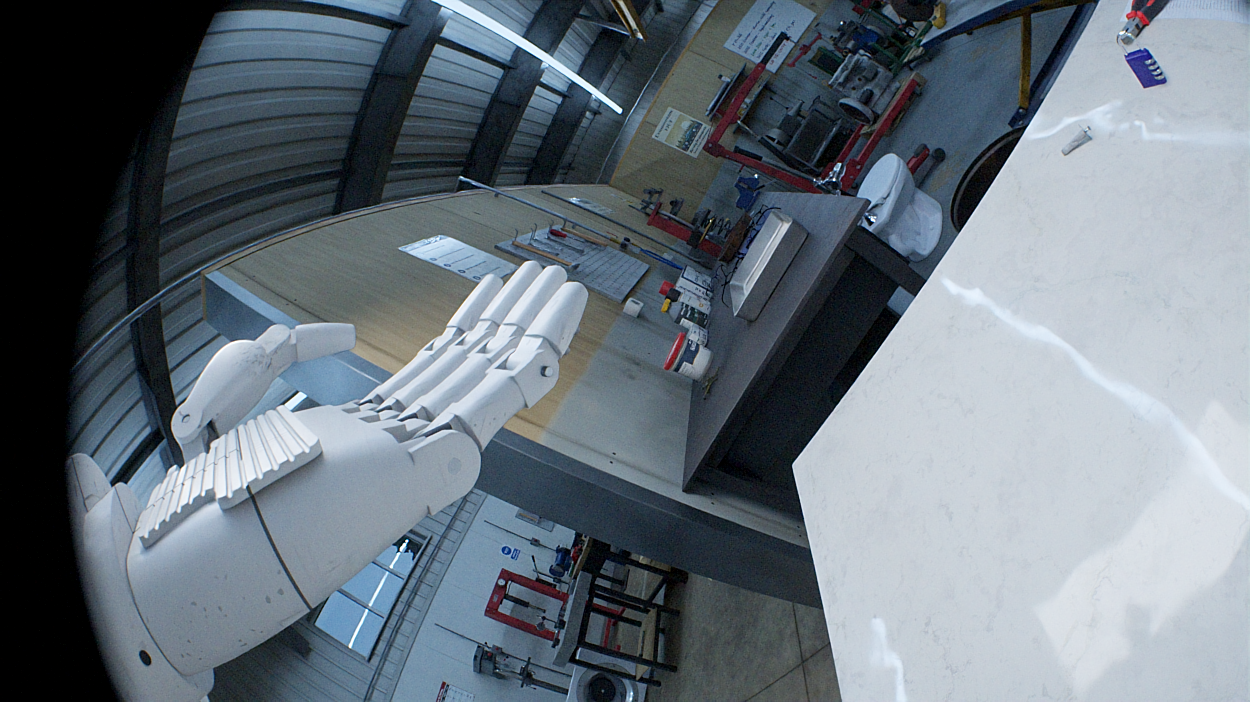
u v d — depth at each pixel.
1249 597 0.090
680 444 1.067
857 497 0.517
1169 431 0.183
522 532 5.611
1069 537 0.241
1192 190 0.160
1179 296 0.184
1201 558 0.134
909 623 0.354
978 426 0.374
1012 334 0.365
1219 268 0.143
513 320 0.119
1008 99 1.556
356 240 0.918
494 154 4.569
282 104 0.960
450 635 3.834
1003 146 0.751
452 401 0.099
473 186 4.786
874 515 0.473
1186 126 0.147
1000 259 0.409
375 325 0.734
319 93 1.297
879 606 0.401
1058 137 0.337
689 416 1.184
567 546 5.899
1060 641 0.212
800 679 1.582
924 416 0.457
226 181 0.826
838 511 0.543
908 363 0.523
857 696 0.365
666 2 6.426
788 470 1.260
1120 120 0.235
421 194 3.911
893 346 0.571
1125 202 0.240
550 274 0.129
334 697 2.313
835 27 3.722
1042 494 0.279
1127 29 0.171
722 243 3.054
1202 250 0.159
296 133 1.332
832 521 0.546
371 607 3.460
